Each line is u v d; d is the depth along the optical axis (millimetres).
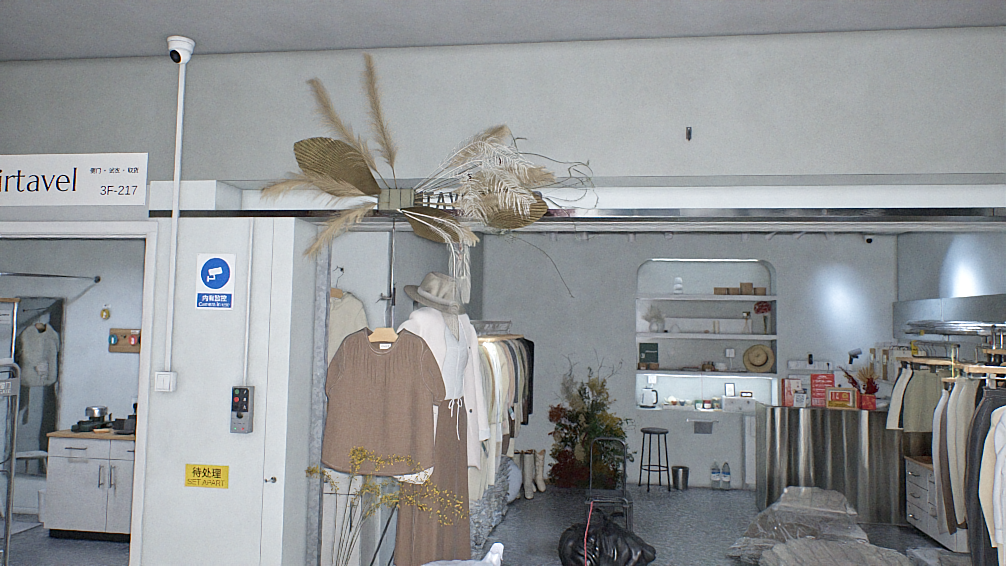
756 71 3077
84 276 6348
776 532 5497
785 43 3068
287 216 3323
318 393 3533
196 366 3338
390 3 2847
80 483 5559
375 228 3703
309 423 3510
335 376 3199
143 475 3324
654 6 2829
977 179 3050
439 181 3314
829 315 7740
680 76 3121
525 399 7315
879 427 6496
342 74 3337
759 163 3049
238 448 3283
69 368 6307
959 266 6319
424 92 3276
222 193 3446
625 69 3156
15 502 6291
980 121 2939
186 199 3403
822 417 6569
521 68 3221
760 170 3047
